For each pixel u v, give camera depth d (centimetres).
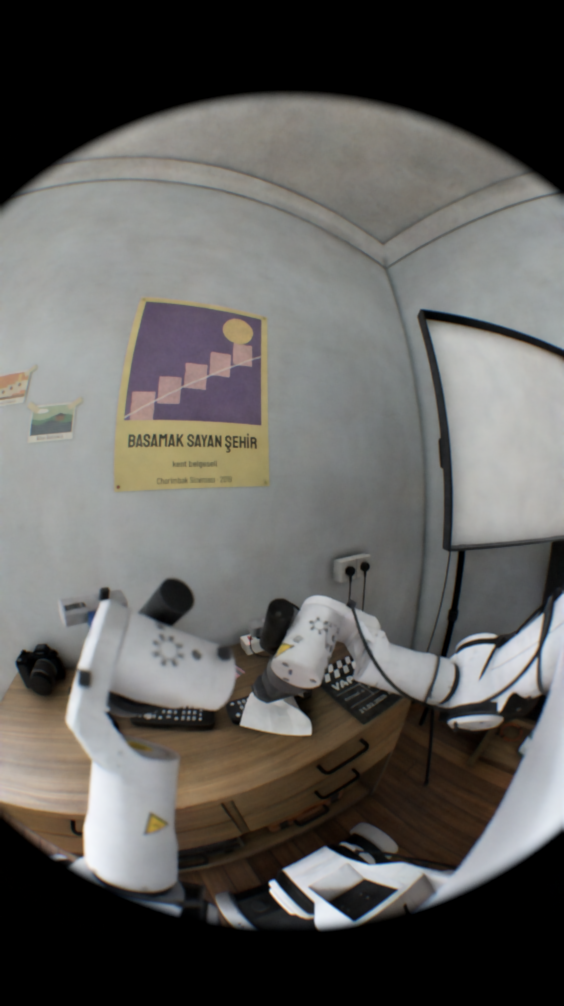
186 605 19.2
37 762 12.2
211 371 65.5
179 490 63.9
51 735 20.4
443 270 82.2
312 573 88.0
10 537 37.7
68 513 47.8
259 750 32.3
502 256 48.4
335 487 91.7
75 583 48.7
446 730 80.9
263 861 24.9
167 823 6.0
